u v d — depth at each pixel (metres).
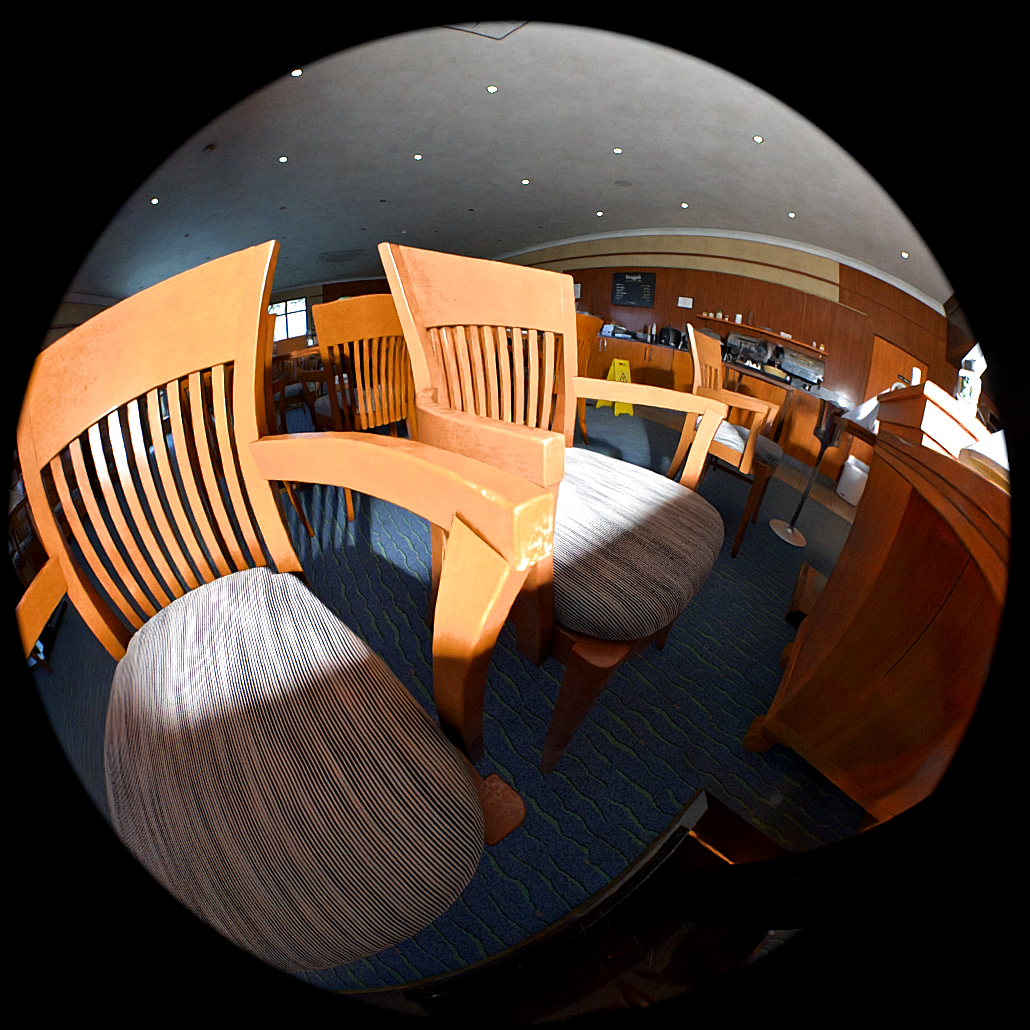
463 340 0.518
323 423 1.187
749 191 1.080
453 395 0.533
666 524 0.436
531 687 0.704
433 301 0.433
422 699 0.656
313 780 0.138
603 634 0.321
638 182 1.772
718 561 1.129
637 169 1.505
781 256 1.798
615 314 4.392
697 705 0.628
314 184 1.454
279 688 0.194
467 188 2.366
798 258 1.612
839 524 1.495
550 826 0.414
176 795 0.067
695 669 0.723
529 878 0.313
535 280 0.563
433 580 0.708
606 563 0.361
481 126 1.057
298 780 0.134
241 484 0.294
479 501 0.129
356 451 0.208
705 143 0.698
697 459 0.561
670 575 0.348
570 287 0.583
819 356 2.033
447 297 0.461
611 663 0.303
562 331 0.612
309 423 2.654
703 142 0.697
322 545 1.109
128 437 1.863
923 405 0.110
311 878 0.072
